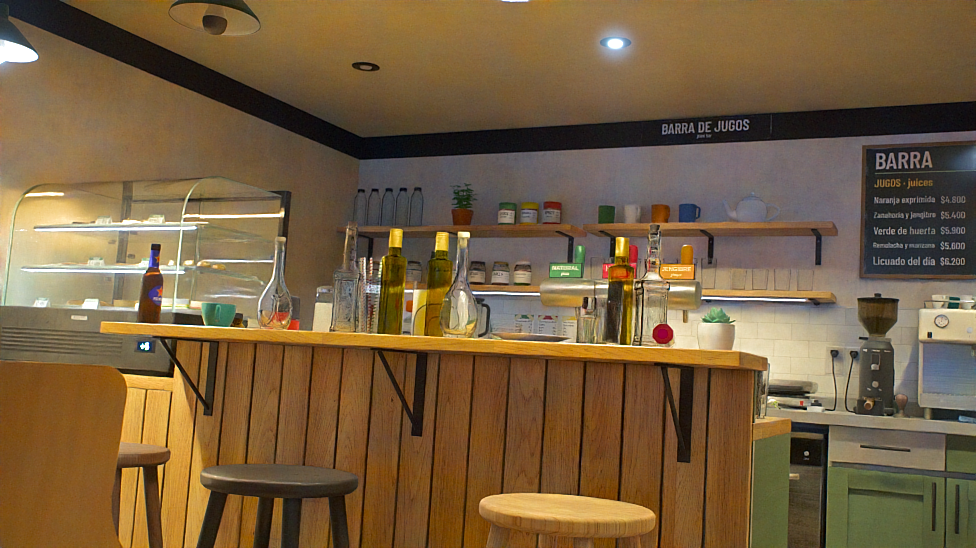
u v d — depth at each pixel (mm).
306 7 3457
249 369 2735
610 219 4512
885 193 4163
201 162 4238
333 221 5162
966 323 3562
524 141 4946
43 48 3488
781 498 2526
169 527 2792
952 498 3377
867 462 3509
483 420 2401
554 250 4814
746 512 2103
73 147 3614
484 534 2363
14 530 1220
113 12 3632
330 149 5129
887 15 3202
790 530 3636
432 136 5189
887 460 3481
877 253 4148
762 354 4308
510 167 4976
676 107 4425
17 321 3216
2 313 3253
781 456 2517
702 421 2167
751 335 4339
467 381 2433
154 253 2664
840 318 4184
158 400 2868
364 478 2534
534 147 4917
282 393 2676
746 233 4324
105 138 3751
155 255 2664
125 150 3843
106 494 1315
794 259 4306
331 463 2579
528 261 4869
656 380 2224
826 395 4171
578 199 4791
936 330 3603
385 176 5303
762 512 2256
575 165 4820
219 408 2765
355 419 2563
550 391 2333
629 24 3428
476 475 2392
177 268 2954
